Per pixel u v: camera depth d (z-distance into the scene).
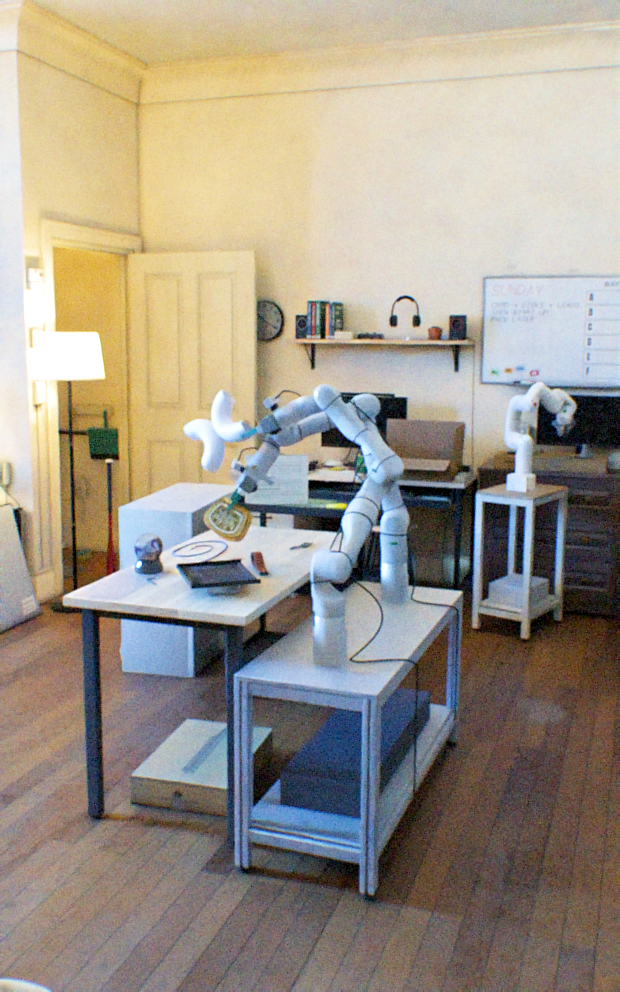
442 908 2.662
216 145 6.218
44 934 2.537
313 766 2.956
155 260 6.272
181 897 2.706
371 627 3.188
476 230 5.759
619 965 2.426
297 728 3.862
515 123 5.603
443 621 3.351
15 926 2.570
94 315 6.681
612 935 2.547
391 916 2.624
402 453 5.747
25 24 5.112
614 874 2.834
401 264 5.935
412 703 3.462
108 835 3.036
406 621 3.256
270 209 6.160
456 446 5.391
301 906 2.667
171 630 4.407
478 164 5.703
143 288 6.332
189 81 6.173
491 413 5.882
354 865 2.873
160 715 3.984
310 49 5.775
